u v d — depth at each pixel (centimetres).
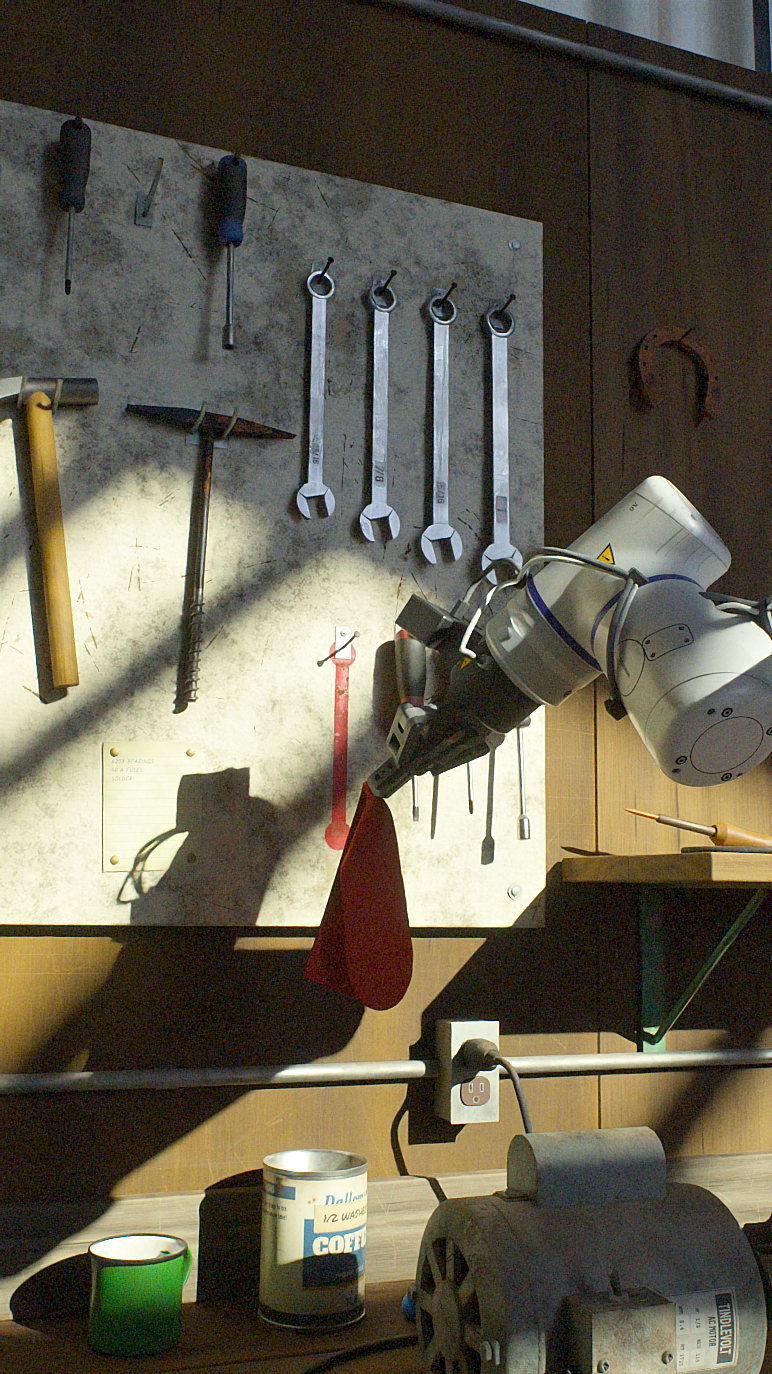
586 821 148.3
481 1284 87.6
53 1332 113.3
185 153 139.9
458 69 157.7
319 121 149.3
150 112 141.6
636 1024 146.8
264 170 143.1
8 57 136.5
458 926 138.1
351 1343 111.8
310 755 134.8
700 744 89.3
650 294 163.3
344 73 151.6
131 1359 107.1
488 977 140.9
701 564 98.8
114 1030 125.5
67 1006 124.2
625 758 151.6
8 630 125.3
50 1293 117.4
